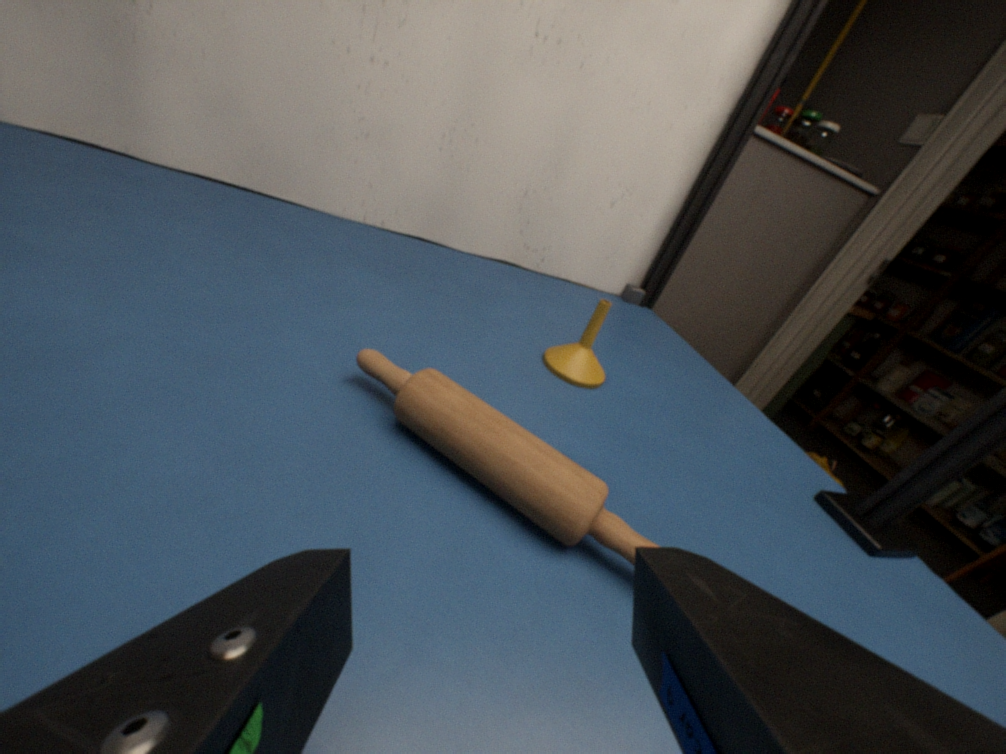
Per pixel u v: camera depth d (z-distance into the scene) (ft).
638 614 0.298
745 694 0.172
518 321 1.558
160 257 1.087
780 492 1.157
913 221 3.991
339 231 1.718
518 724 0.494
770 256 4.438
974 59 3.596
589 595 0.674
